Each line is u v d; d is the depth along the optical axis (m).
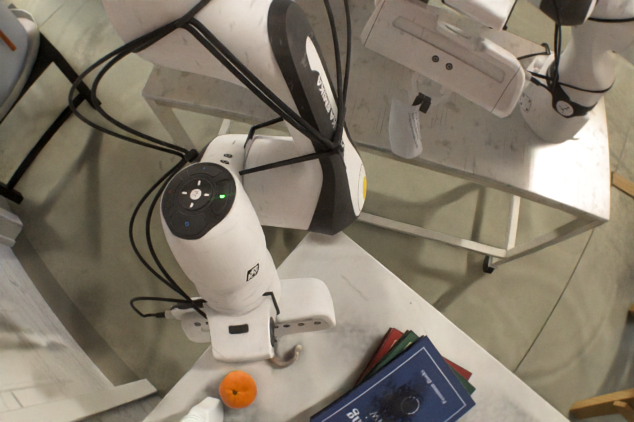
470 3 0.335
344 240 0.679
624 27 0.409
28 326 1.078
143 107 1.567
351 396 0.543
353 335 0.640
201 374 0.624
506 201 1.465
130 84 1.597
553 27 1.701
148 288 1.388
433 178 1.487
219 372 0.625
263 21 0.260
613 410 1.055
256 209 0.416
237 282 0.381
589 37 0.468
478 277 1.395
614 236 1.426
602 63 0.511
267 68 0.279
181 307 0.489
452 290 1.385
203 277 0.367
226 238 0.340
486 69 0.432
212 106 0.759
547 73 0.653
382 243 1.428
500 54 0.405
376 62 0.782
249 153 0.412
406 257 1.415
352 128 0.746
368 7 0.820
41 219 1.451
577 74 0.560
